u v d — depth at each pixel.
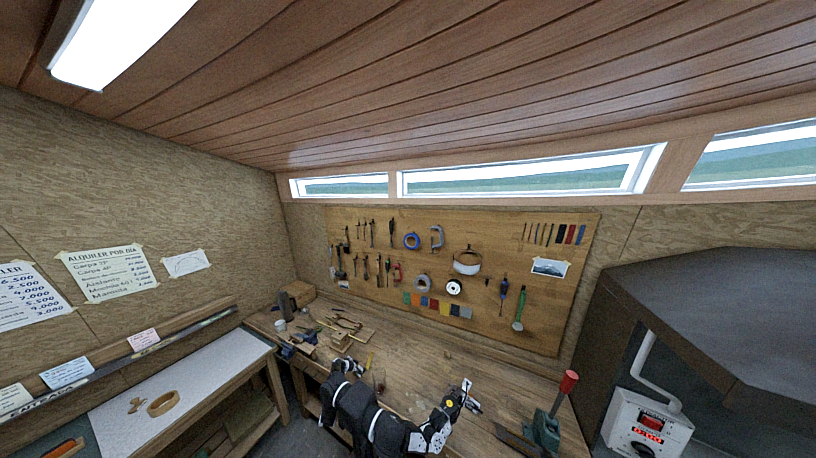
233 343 1.587
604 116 0.701
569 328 1.057
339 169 1.485
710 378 0.505
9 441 1.115
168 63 0.644
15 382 1.079
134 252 1.252
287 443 1.660
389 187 1.322
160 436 1.078
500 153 0.967
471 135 0.859
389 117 0.772
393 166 1.262
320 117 0.818
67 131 1.080
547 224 0.948
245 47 0.537
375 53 0.504
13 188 1.010
